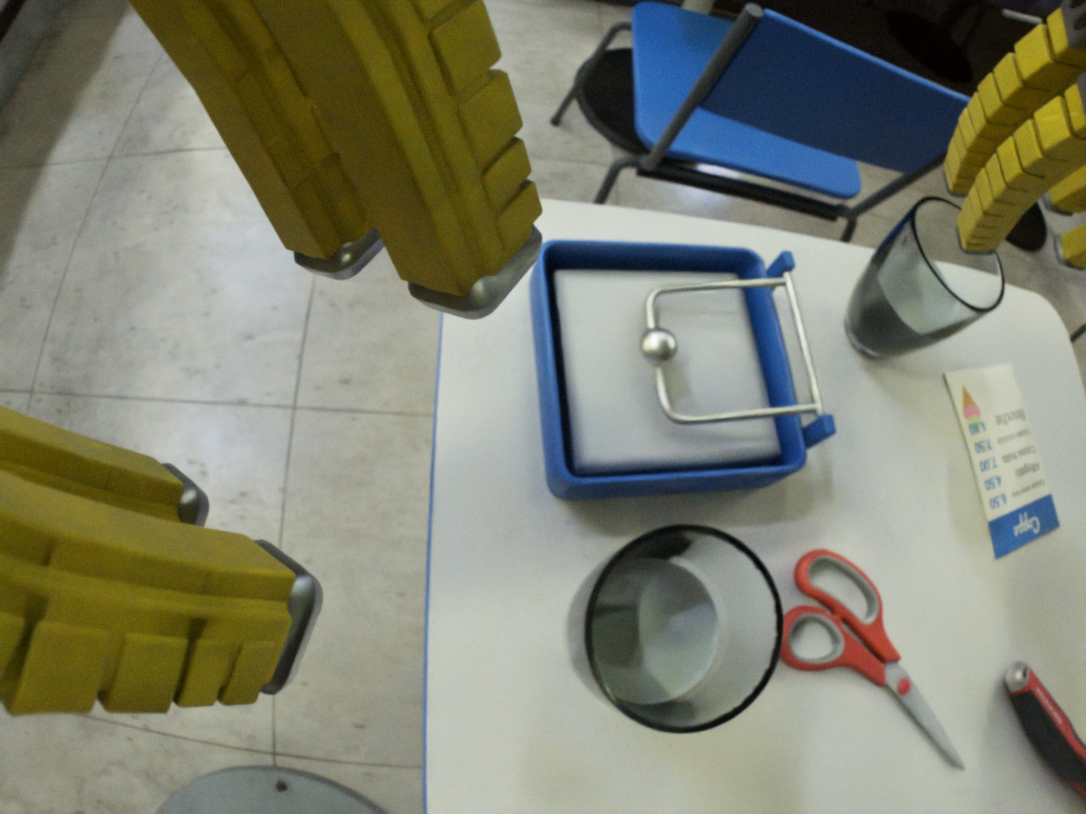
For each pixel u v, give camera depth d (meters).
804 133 0.683
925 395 0.432
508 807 0.308
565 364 0.367
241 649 0.073
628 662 0.277
